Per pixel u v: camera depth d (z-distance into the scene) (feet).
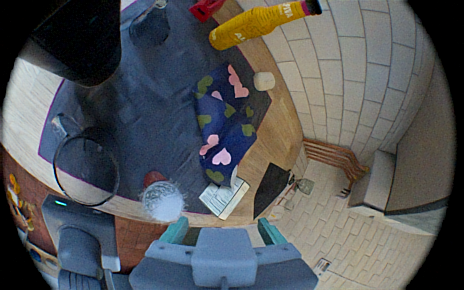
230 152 0.884
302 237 2.649
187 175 0.968
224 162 0.868
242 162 1.368
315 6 0.279
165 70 0.675
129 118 0.617
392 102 0.634
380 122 0.944
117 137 0.591
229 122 0.964
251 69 1.121
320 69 1.054
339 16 0.456
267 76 1.144
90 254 0.428
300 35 0.846
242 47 0.989
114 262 0.751
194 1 0.580
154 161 0.776
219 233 0.233
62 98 0.305
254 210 1.881
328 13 0.495
